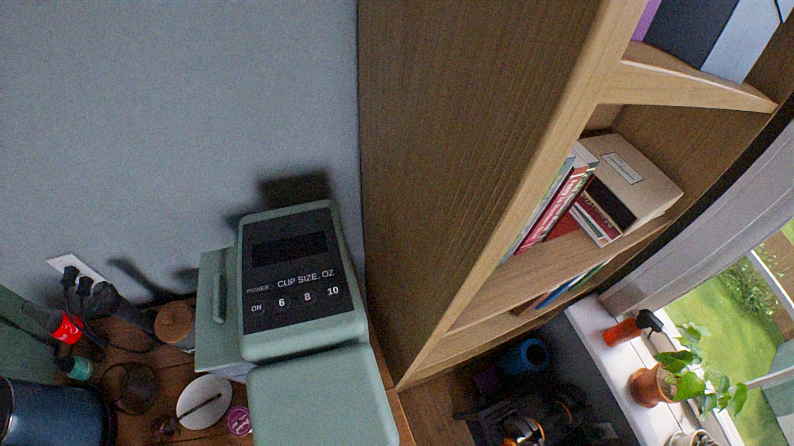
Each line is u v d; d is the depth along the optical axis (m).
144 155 0.298
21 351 0.336
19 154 0.201
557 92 0.079
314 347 0.241
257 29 0.252
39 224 0.275
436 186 0.187
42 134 0.206
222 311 0.286
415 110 0.189
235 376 0.299
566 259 0.405
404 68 0.187
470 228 0.157
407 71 0.184
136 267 0.433
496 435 0.775
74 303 0.424
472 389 1.191
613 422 0.743
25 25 0.127
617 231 0.426
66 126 0.219
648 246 0.596
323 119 0.372
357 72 0.336
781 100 0.235
